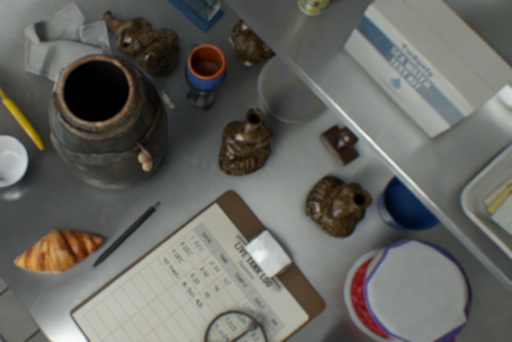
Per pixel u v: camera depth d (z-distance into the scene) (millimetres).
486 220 683
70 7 1078
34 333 1825
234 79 1030
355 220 922
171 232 975
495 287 928
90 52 1028
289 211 972
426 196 699
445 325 822
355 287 913
